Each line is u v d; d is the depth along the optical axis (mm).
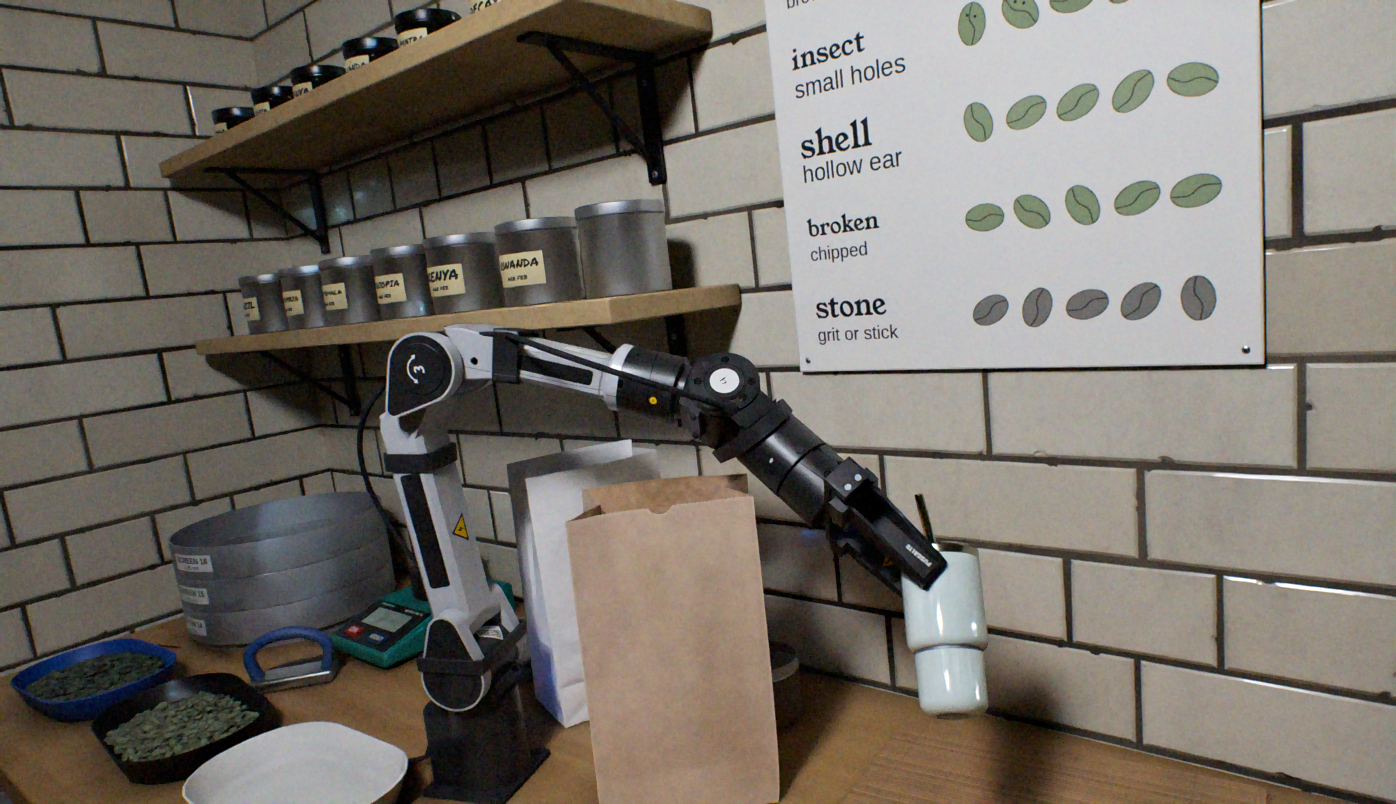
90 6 1316
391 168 1307
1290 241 621
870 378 862
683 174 959
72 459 1311
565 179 1077
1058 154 702
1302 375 633
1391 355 598
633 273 859
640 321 1044
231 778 857
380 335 1040
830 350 876
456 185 1216
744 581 710
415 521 769
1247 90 613
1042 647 803
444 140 1213
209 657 1213
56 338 1292
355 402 1504
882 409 860
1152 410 703
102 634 1345
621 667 711
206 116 1446
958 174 758
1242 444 666
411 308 1115
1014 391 772
